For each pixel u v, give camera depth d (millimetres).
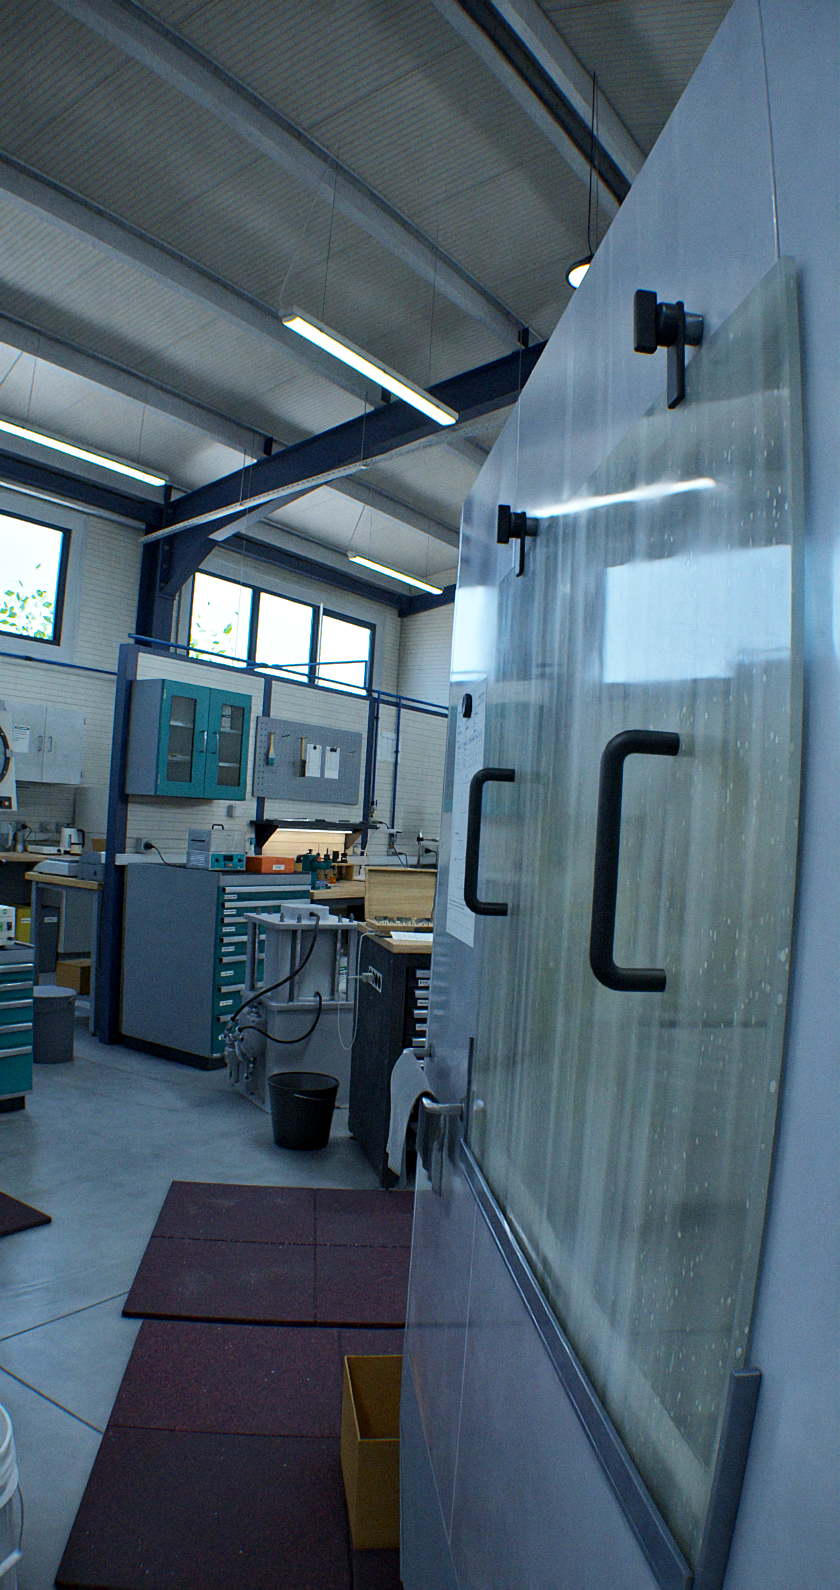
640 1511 428
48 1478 1674
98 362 6722
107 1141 3777
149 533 8889
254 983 4678
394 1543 1558
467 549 1321
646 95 4518
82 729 8007
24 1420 1860
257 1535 1563
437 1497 1088
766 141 412
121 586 8677
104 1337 2269
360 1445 1551
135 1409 1937
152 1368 2119
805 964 372
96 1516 1558
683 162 524
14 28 3751
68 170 4788
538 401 913
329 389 7600
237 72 4293
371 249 5901
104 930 5420
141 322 6353
